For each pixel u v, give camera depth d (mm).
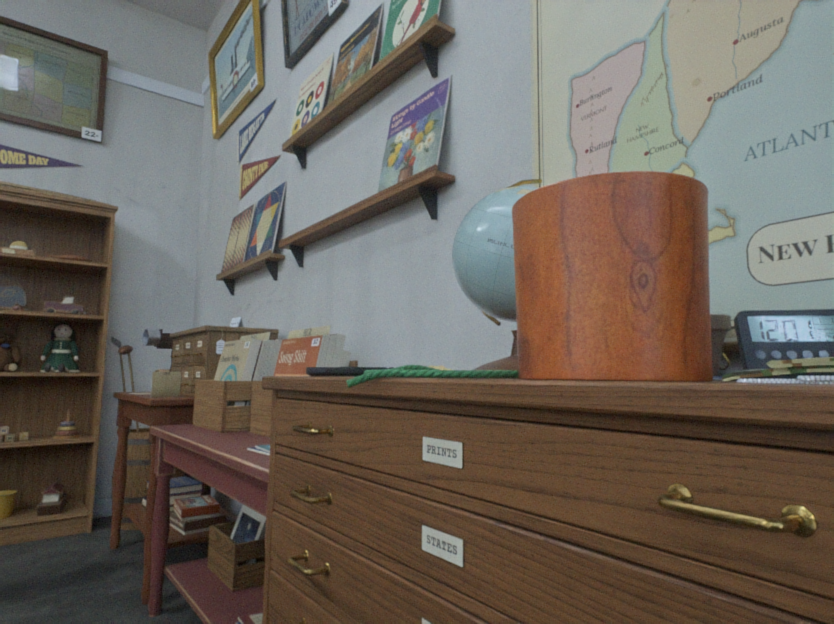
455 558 509
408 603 565
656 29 1045
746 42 913
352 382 614
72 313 3104
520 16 1378
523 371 517
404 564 582
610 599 382
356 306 1939
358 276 1943
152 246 3583
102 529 3029
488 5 1480
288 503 816
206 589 1780
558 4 1246
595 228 462
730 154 918
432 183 1549
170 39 3772
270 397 1706
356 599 645
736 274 896
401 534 583
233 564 1769
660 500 330
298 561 775
